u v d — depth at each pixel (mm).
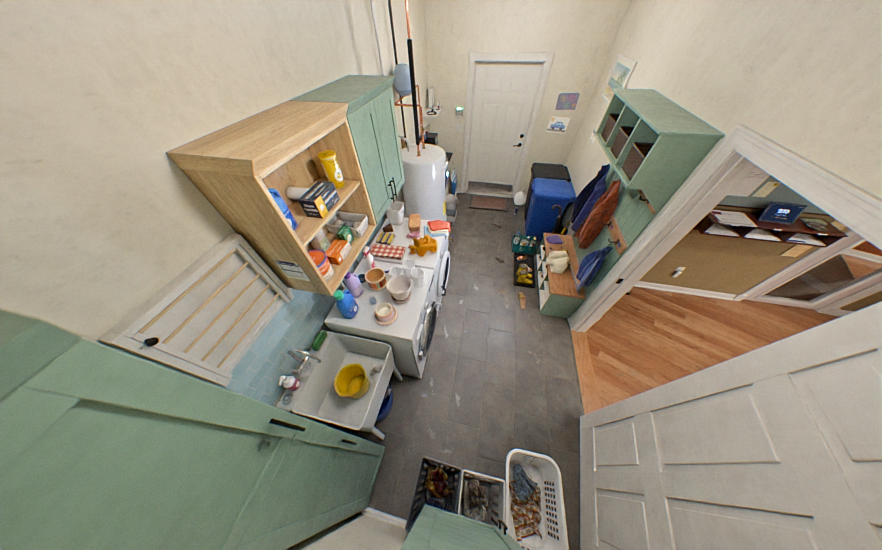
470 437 2071
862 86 804
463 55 3208
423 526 798
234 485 595
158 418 420
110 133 707
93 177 689
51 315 656
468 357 2542
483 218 4188
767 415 841
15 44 552
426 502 1702
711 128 1320
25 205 594
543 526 1709
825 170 853
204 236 989
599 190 2409
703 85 1448
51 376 299
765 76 1110
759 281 2704
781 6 1089
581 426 2074
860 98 804
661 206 1617
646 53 2105
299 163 1400
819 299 2730
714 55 1404
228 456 567
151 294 854
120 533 394
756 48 1170
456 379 2395
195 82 883
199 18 866
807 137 925
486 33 3002
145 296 839
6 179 566
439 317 2875
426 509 1105
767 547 751
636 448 1403
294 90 1306
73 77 632
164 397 418
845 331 716
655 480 1207
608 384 2337
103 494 367
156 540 446
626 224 1976
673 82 1710
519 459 1917
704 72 1456
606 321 2798
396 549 1246
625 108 1776
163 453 436
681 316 2824
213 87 940
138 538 419
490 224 4071
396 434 2097
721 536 876
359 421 1704
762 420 859
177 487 468
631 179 1544
